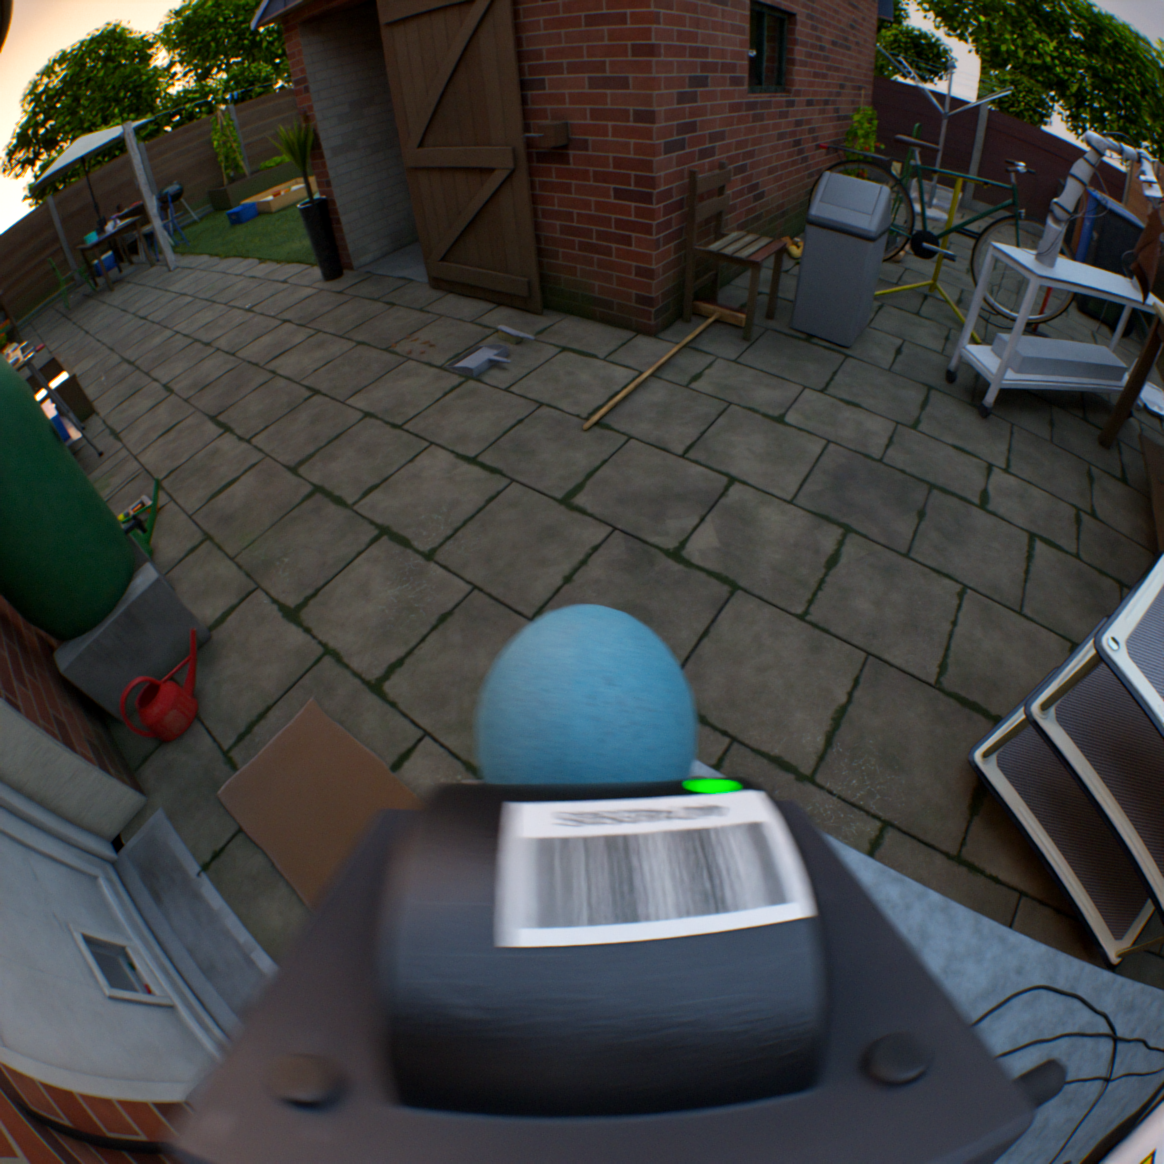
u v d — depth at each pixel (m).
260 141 7.185
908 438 2.151
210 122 6.219
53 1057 0.339
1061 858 0.956
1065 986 0.353
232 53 6.663
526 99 2.104
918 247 2.740
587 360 2.598
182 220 6.909
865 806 1.255
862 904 0.060
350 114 2.998
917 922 0.440
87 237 4.543
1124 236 2.520
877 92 4.713
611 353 2.629
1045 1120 0.240
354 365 2.750
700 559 1.785
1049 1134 0.218
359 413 2.443
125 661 1.412
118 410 2.826
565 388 2.447
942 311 2.995
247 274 4.172
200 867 1.199
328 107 2.838
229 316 3.525
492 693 0.137
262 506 2.080
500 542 1.875
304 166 3.034
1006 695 1.397
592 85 1.903
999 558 1.722
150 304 4.202
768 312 2.817
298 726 1.460
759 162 2.783
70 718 1.194
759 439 2.161
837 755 1.348
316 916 0.059
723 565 1.765
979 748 1.168
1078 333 2.978
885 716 1.402
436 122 2.358
